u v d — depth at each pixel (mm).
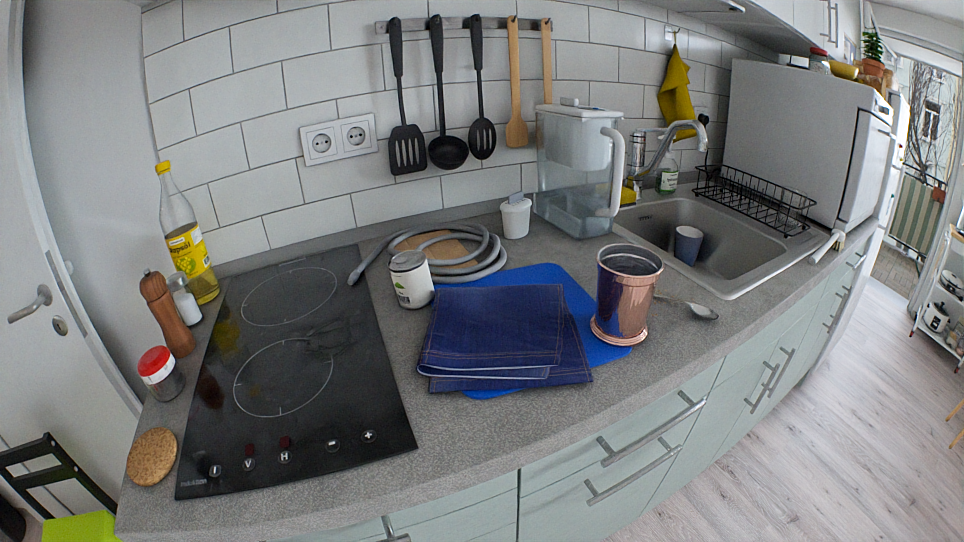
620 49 814
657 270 426
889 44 1699
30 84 229
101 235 489
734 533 868
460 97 729
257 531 247
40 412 382
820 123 684
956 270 1142
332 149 662
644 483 691
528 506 482
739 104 922
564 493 512
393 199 776
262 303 557
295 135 625
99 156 425
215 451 300
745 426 971
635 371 411
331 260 681
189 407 354
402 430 348
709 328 466
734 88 916
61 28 228
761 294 526
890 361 1318
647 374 405
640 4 767
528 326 475
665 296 525
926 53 1253
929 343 1316
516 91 734
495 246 664
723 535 874
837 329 1201
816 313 828
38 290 331
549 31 695
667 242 985
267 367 423
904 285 1958
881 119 608
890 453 861
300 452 316
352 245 735
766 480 1008
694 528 927
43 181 347
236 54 494
